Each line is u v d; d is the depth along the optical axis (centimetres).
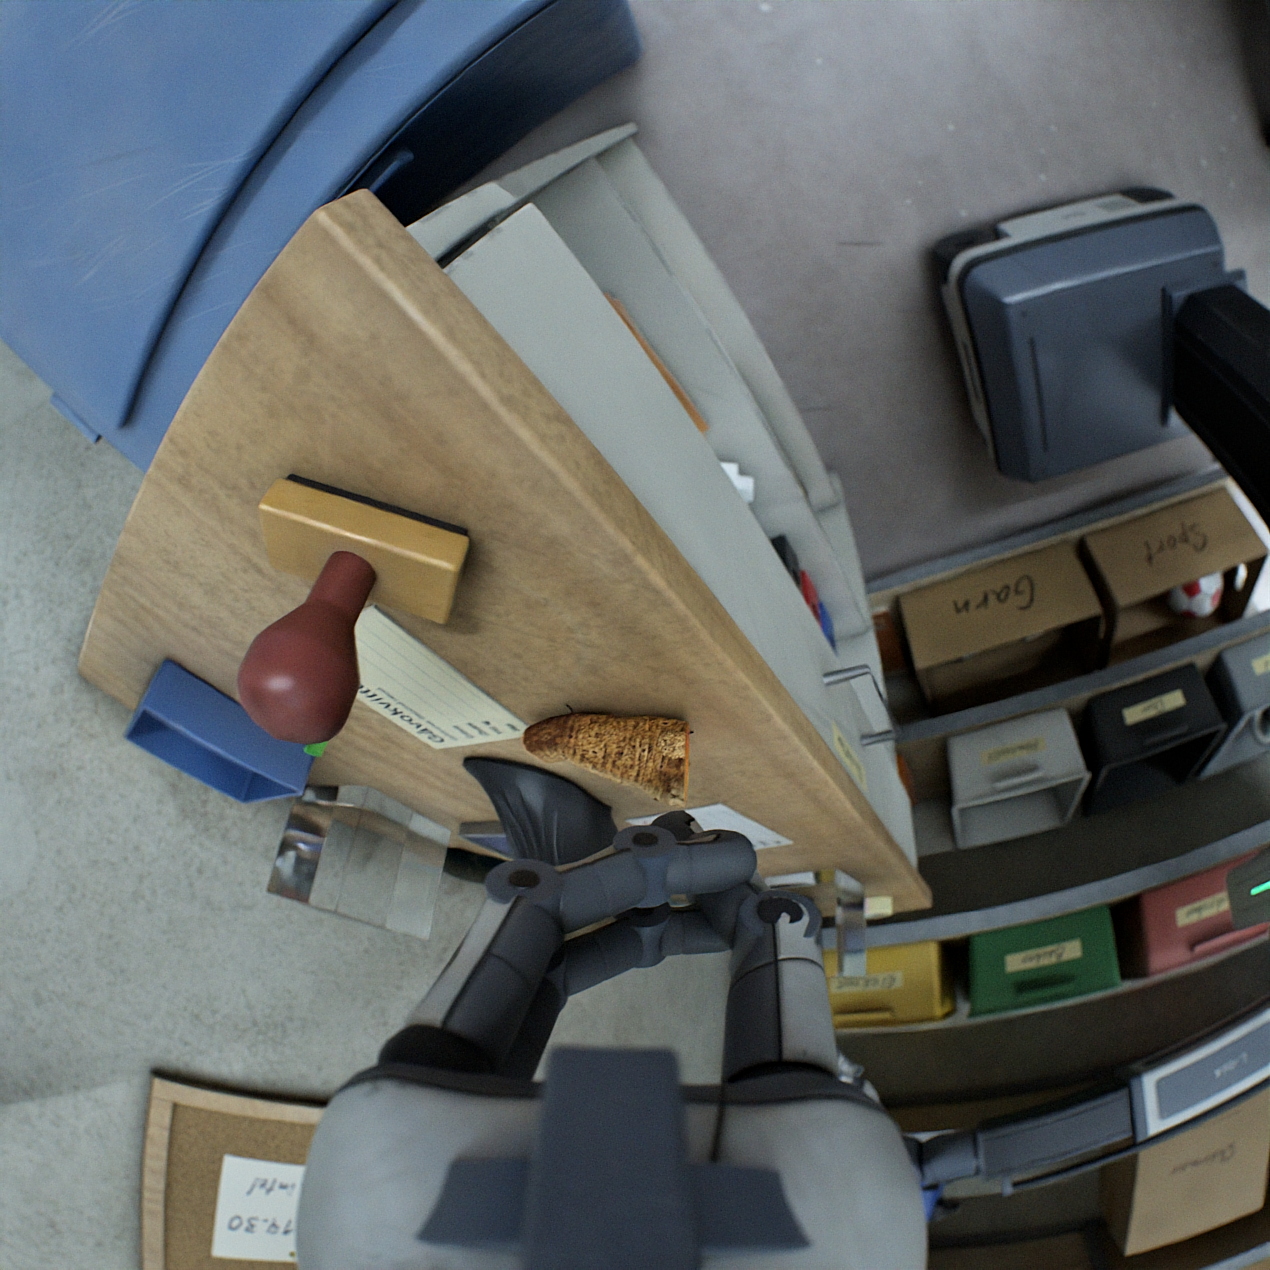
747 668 21.8
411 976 52.1
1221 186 44.7
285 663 11.4
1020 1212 56.5
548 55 25.3
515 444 13.6
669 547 18.6
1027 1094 76.8
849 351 99.3
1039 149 57.4
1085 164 56.0
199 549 17.9
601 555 16.6
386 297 10.4
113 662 28.6
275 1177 27.0
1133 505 104.1
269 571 18.6
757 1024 8.5
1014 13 38.6
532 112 48.6
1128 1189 34.3
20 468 29.4
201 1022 31.2
